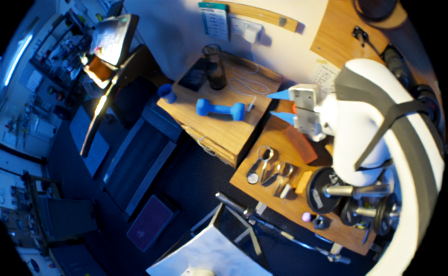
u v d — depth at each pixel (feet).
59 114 5.638
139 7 1.901
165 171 4.568
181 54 3.102
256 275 1.286
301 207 1.482
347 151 0.416
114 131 5.527
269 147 1.702
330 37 0.883
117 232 4.186
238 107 1.644
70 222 2.661
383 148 0.265
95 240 4.079
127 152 4.610
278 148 1.740
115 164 4.526
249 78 2.015
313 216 1.413
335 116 0.651
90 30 4.311
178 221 4.179
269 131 1.817
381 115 0.181
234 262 1.398
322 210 1.111
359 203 1.016
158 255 3.825
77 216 3.148
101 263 3.650
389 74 0.165
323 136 1.432
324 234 1.293
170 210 3.715
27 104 5.052
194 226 3.690
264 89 1.932
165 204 3.828
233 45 2.008
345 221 0.993
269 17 1.160
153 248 3.924
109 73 1.548
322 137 1.452
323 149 1.645
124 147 4.668
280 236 3.640
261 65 2.069
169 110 2.015
